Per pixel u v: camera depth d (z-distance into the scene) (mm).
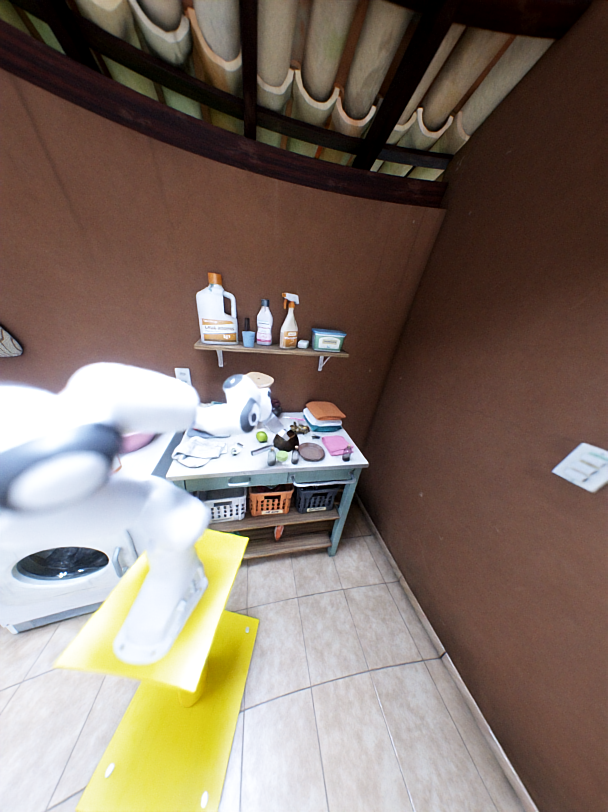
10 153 910
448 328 1137
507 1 825
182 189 983
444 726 1114
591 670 798
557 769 921
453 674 1208
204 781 955
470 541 1058
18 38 875
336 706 1097
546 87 915
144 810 926
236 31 887
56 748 1019
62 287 1071
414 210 1162
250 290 1183
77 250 1023
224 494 1460
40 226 985
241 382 637
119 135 912
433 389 1213
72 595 1122
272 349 1180
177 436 1351
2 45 877
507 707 1019
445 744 1083
